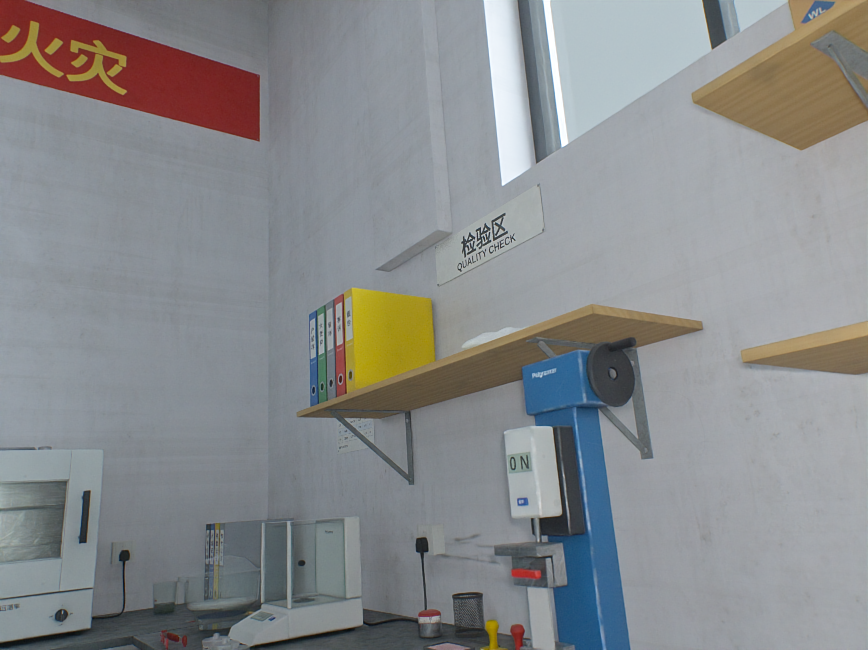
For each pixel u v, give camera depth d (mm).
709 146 1374
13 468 2214
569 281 1665
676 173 1434
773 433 1207
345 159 2830
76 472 2310
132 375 2976
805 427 1163
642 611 1397
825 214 1171
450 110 2193
